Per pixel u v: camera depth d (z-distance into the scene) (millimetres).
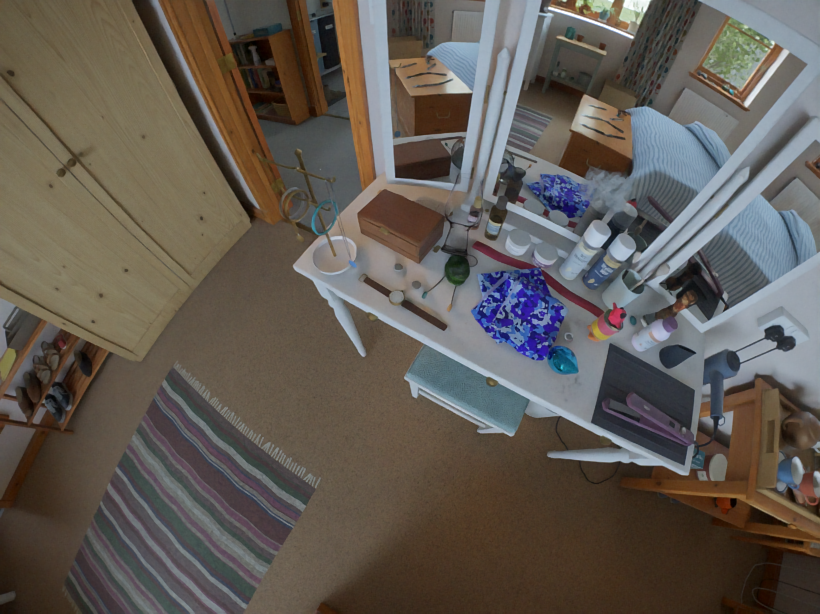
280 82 1867
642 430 491
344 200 1805
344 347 1368
